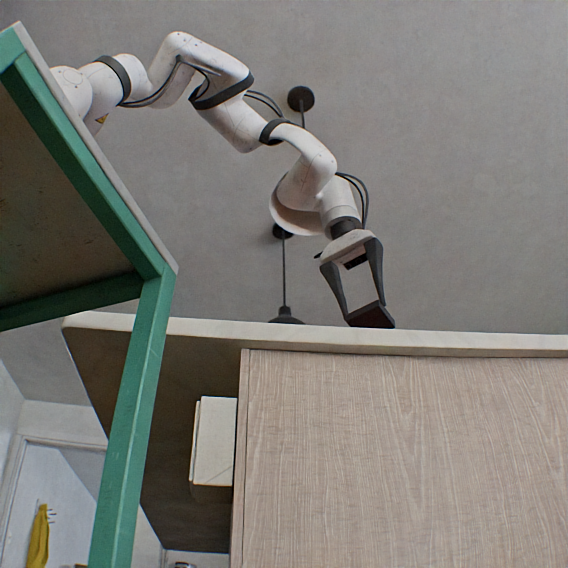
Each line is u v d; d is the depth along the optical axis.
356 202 2.440
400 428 0.617
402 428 0.617
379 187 2.368
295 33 1.805
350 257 0.914
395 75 1.927
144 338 0.478
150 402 0.445
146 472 1.072
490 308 3.061
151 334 0.480
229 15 1.749
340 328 0.694
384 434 0.609
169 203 2.452
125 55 0.826
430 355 0.702
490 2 1.641
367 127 2.121
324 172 0.898
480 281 2.867
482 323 3.181
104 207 0.461
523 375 0.688
